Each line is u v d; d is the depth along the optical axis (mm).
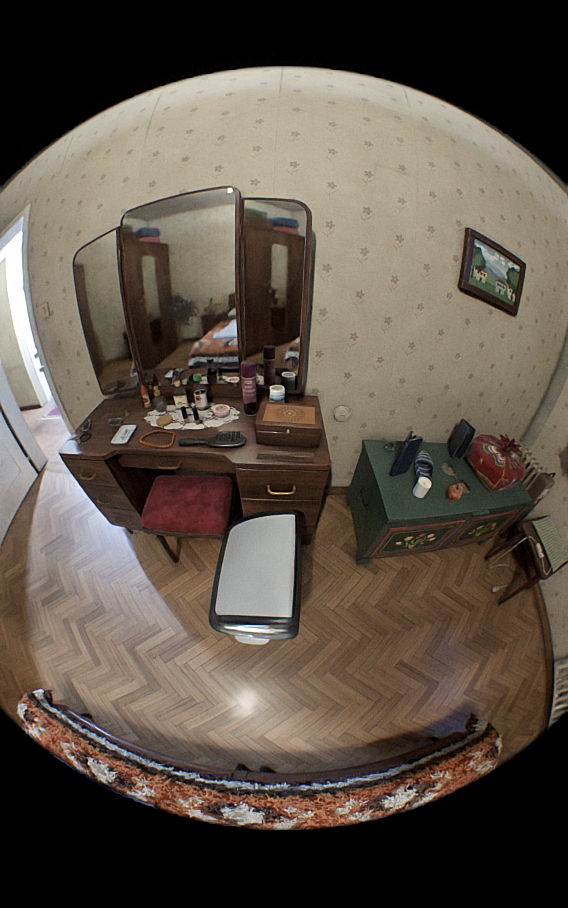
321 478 766
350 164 381
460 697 469
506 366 874
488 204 335
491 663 560
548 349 734
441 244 560
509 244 441
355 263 677
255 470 743
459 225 474
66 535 1111
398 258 641
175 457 794
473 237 473
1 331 1421
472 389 994
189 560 1146
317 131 265
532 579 661
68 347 827
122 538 1186
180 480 984
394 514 838
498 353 836
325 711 572
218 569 672
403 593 1015
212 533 867
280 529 636
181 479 990
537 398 966
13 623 474
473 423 1138
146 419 883
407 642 804
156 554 1146
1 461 990
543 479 828
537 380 885
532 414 1053
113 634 743
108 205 404
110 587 940
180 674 672
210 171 402
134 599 923
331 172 418
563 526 715
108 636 725
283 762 336
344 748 388
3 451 1016
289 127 253
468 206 389
